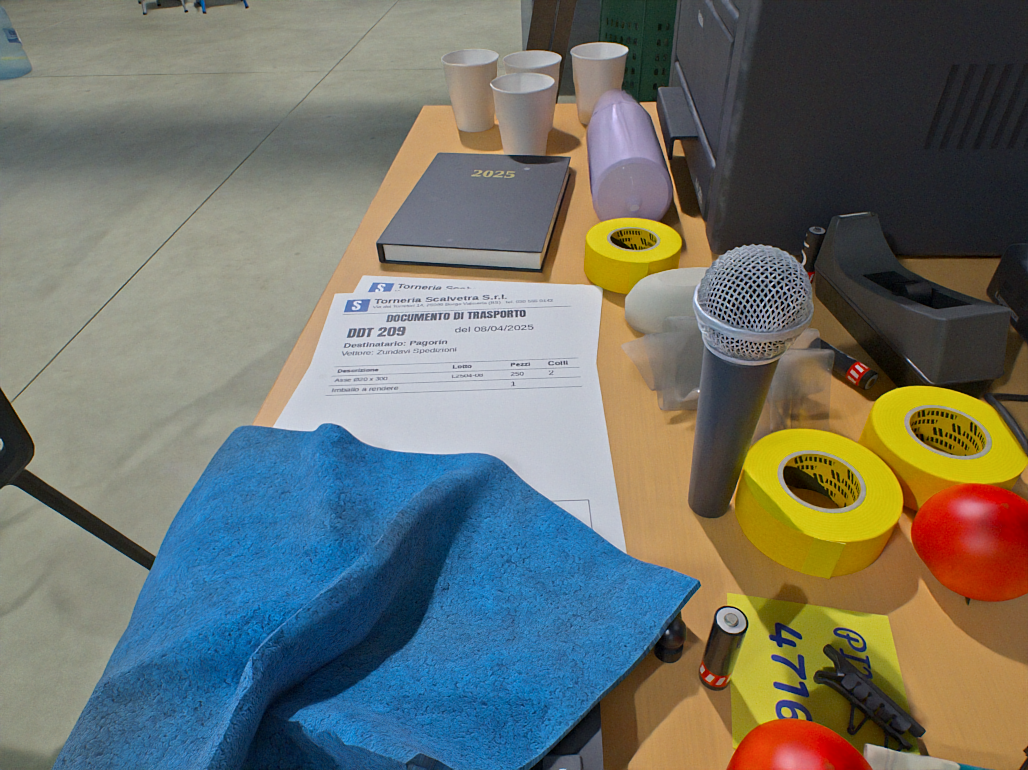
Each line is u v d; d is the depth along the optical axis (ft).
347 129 9.825
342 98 10.924
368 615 1.000
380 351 1.662
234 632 1.035
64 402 5.362
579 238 2.072
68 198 8.352
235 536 1.228
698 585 1.036
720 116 1.806
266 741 0.904
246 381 5.475
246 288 6.571
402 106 10.508
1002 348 1.360
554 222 2.144
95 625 3.845
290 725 0.866
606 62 2.610
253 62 12.778
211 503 1.299
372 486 1.300
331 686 0.949
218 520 1.259
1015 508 1.027
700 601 1.116
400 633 1.066
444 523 1.197
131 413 5.229
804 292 0.915
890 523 1.102
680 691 1.005
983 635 1.053
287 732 0.878
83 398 5.390
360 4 16.382
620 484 1.315
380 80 11.591
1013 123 1.620
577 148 2.619
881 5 1.481
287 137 9.671
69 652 3.724
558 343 1.660
